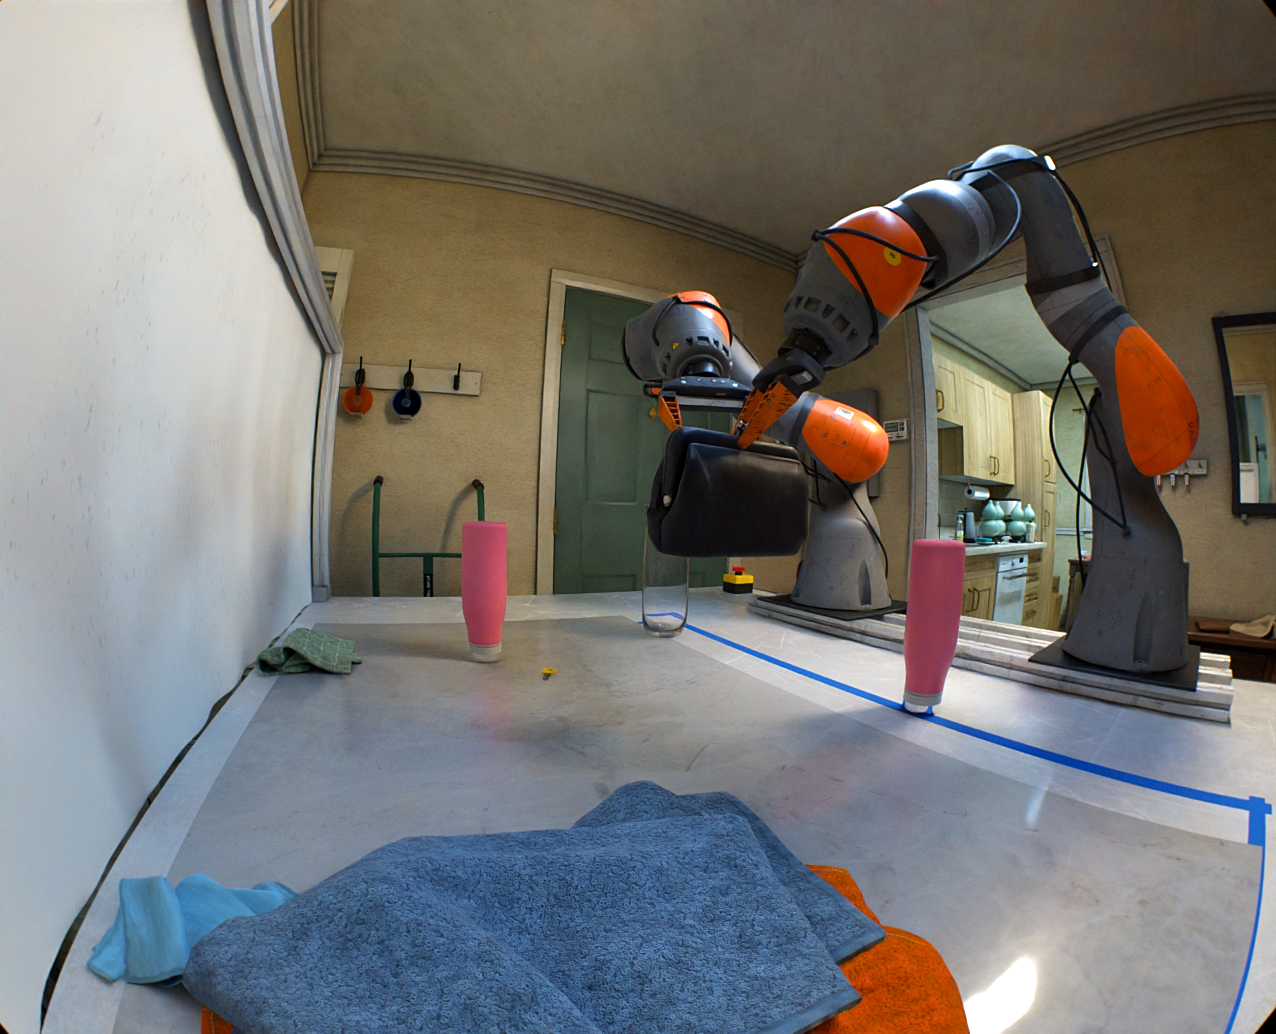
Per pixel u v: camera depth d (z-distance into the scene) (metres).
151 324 0.268
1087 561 3.136
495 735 0.493
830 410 1.005
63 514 0.173
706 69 1.215
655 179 1.915
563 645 0.876
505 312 1.899
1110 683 0.447
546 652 0.826
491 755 0.447
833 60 1.075
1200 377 0.802
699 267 2.300
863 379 2.222
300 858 0.237
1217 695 0.282
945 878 0.235
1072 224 0.451
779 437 1.084
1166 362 0.390
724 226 2.292
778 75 1.199
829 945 0.180
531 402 1.960
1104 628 0.480
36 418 0.137
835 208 1.987
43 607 0.145
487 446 1.888
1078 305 0.481
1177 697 0.345
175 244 0.272
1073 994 0.092
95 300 0.177
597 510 2.093
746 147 1.634
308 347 0.907
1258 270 0.476
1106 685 0.456
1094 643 0.490
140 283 0.234
